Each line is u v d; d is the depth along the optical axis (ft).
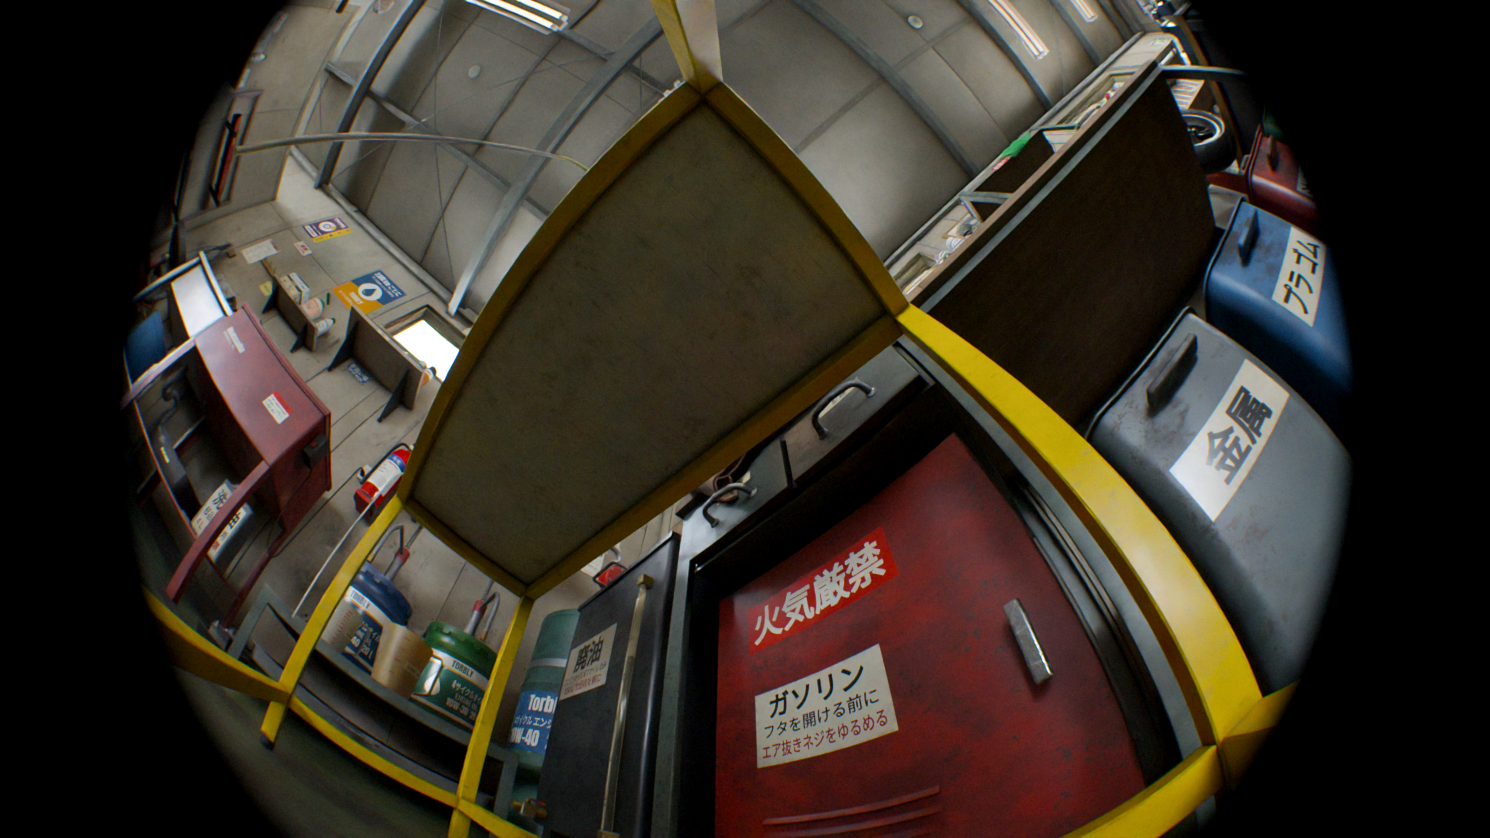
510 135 5.957
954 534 1.294
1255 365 0.371
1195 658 0.176
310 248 4.289
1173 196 1.298
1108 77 3.414
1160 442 0.675
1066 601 0.786
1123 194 1.447
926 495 1.523
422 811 1.238
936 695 0.933
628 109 5.971
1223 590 0.323
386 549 3.631
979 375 0.915
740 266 1.439
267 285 3.062
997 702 0.760
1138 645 0.425
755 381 1.691
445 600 3.931
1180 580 0.270
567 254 1.387
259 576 1.595
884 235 7.410
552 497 2.037
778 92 5.853
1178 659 0.211
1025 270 1.861
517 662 4.131
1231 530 0.354
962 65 5.029
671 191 1.281
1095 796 0.307
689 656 2.121
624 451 1.874
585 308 1.509
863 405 1.861
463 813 0.959
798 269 1.444
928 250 6.384
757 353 1.625
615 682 2.074
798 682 1.387
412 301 6.502
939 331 1.168
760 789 1.089
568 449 1.868
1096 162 1.382
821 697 1.255
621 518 2.059
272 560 1.992
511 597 4.781
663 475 1.949
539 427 1.801
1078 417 2.408
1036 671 0.666
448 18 3.658
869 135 6.269
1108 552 0.450
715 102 1.033
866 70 5.448
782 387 1.706
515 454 1.887
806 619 1.604
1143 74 0.778
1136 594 0.358
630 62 5.140
